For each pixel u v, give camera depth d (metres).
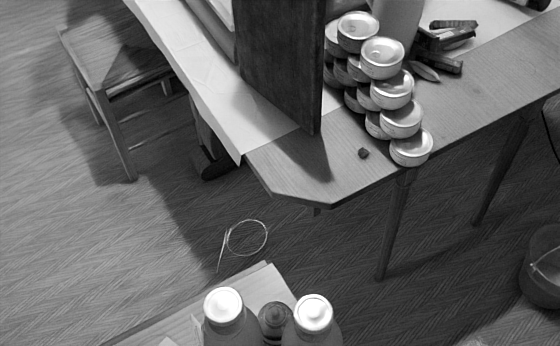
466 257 1.906
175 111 2.302
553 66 1.398
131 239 1.966
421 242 1.941
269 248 1.938
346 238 1.955
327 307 0.707
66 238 1.973
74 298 1.845
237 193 2.069
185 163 2.151
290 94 1.237
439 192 2.057
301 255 1.920
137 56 1.830
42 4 2.705
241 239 1.959
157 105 1.909
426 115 1.314
